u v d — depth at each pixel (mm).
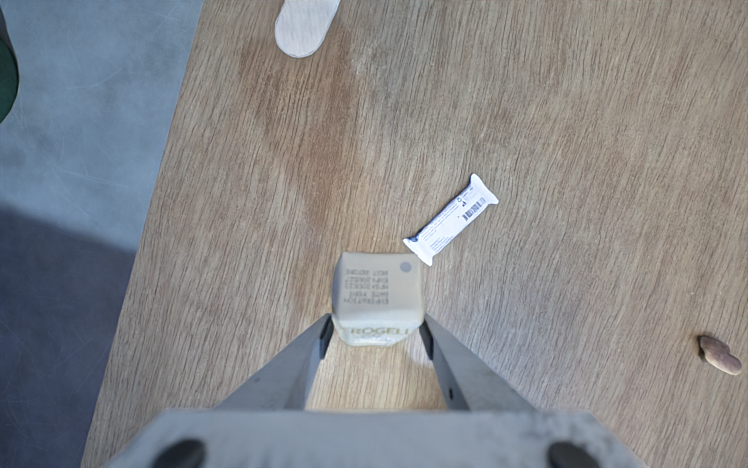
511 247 485
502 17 470
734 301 476
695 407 485
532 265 485
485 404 83
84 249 1390
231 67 489
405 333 139
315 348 125
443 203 486
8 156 1384
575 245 481
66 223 1388
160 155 1359
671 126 468
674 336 481
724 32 460
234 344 508
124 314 512
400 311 133
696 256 475
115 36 1344
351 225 492
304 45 481
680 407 486
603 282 482
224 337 508
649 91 467
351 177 489
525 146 477
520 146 478
